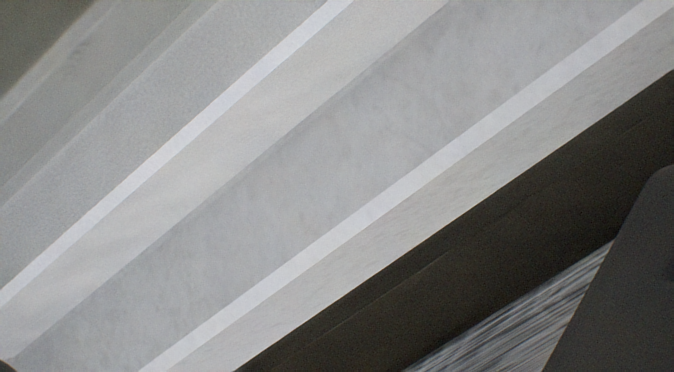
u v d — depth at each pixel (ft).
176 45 1.527
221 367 1.912
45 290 1.785
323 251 1.629
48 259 1.704
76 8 1.626
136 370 1.833
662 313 0.266
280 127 1.600
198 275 1.747
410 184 1.540
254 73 1.463
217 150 1.590
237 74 1.473
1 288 1.756
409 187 1.543
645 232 0.289
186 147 1.549
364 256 1.695
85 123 1.631
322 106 1.600
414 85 1.517
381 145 1.552
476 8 1.460
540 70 1.417
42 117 1.679
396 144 1.538
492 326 1.866
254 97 1.499
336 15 1.398
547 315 1.812
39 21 1.670
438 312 2.522
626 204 2.327
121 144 1.594
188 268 1.757
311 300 1.781
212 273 1.731
